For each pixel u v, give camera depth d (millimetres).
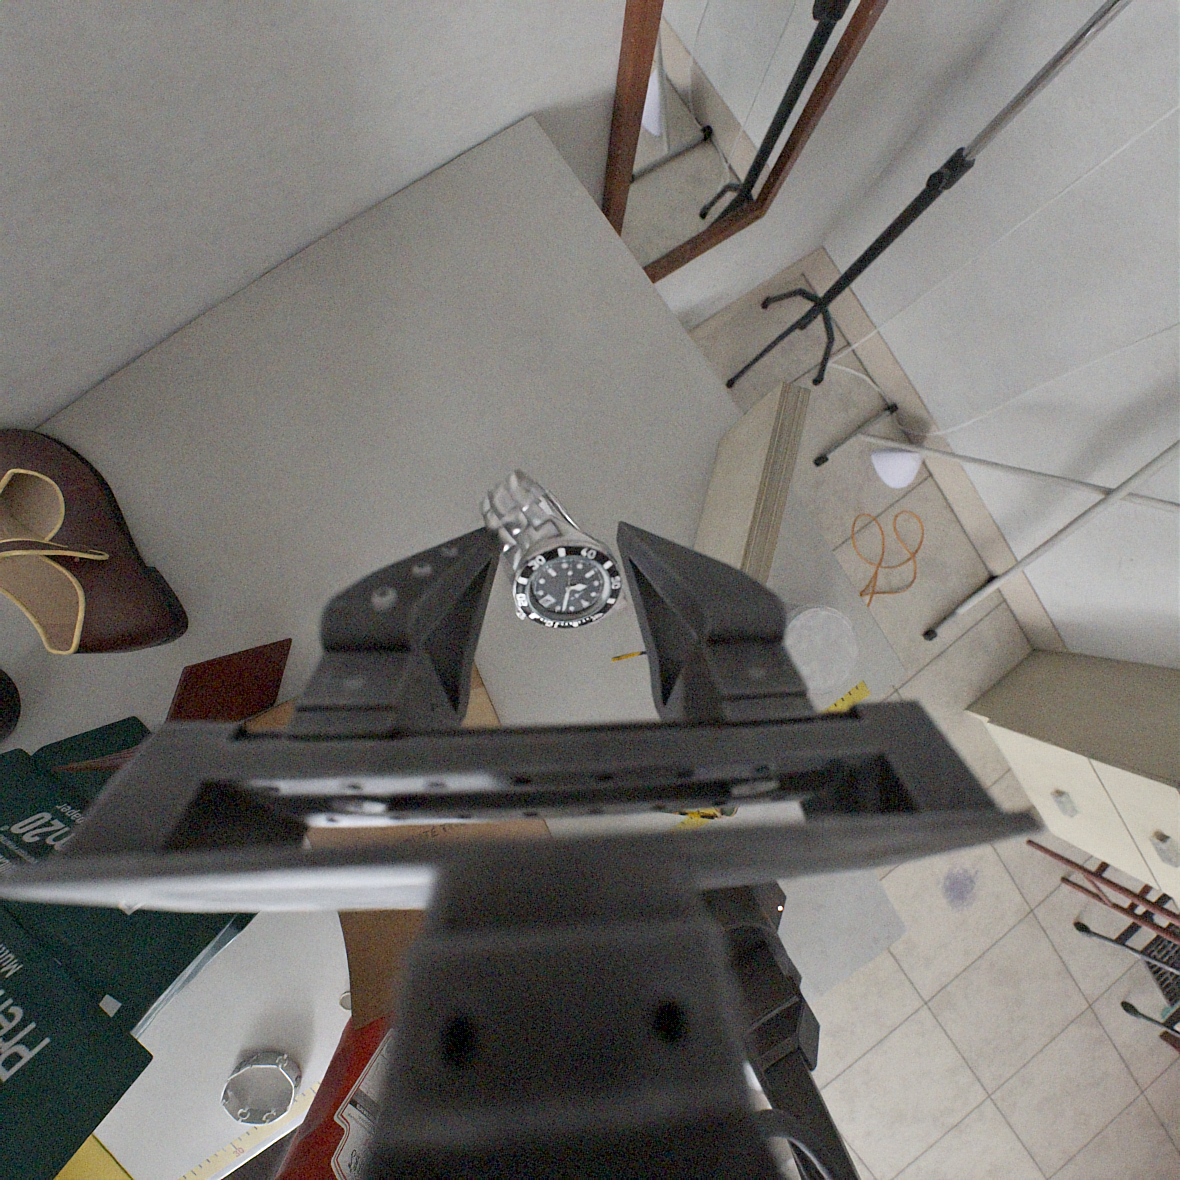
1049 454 930
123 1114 304
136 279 259
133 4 169
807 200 787
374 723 62
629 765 59
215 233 266
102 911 209
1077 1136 1315
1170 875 895
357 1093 227
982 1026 1270
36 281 228
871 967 1229
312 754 58
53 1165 152
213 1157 310
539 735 65
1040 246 735
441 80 268
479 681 321
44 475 270
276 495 310
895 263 967
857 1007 1227
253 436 308
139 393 300
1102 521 914
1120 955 1316
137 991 193
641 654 315
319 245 310
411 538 320
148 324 287
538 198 324
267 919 313
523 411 326
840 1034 1224
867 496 1205
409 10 227
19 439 274
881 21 460
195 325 303
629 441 334
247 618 309
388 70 246
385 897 60
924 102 704
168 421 302
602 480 332
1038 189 691
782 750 62
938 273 904
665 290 775
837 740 64
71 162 197
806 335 1182
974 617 1243
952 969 1256
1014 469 859
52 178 198
